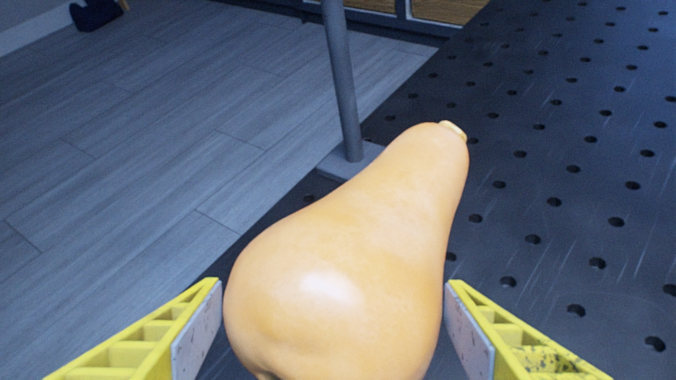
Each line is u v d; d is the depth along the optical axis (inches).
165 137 81.06
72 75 104.12
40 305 58.24
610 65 23.16
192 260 59.94
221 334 15.45
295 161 71.25
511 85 23.15
